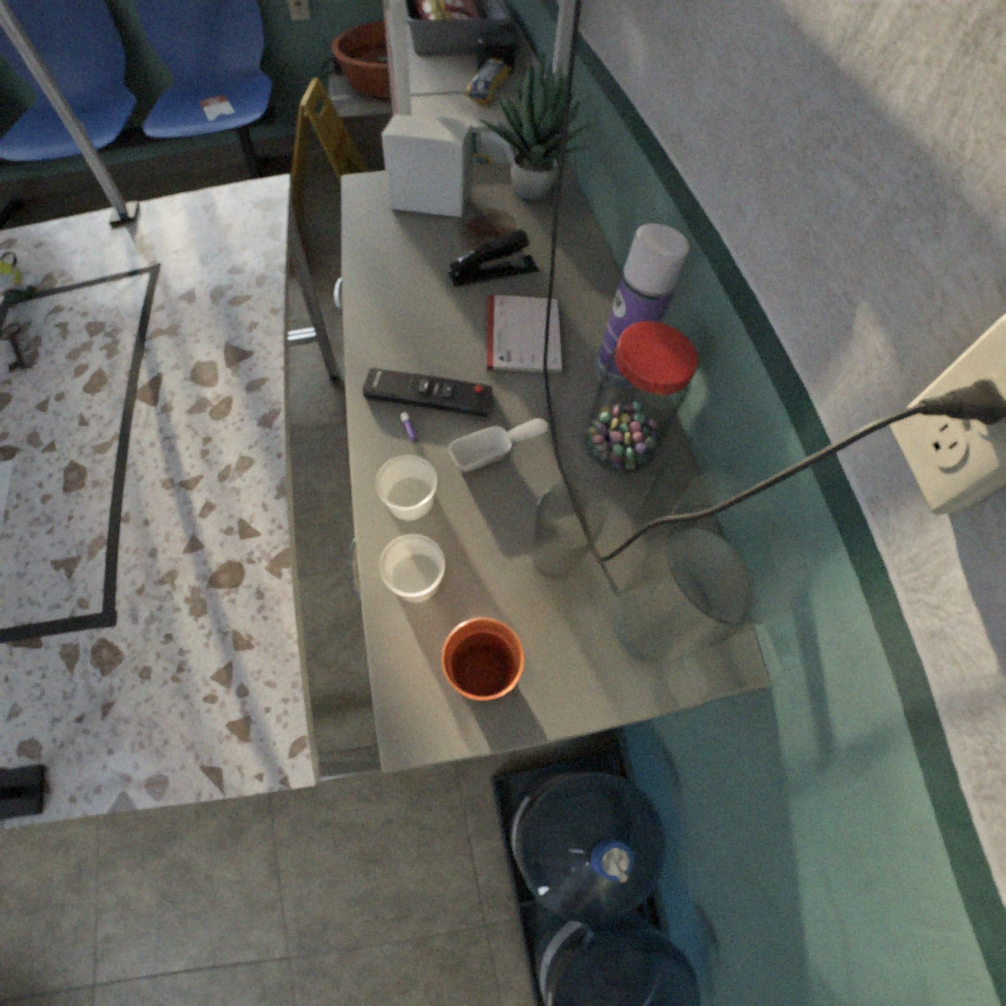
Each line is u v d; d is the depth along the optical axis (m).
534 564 0.645
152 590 0.680
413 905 1.113
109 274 0.922
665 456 0.724
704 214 0.592
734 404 0.613
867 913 0.442
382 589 0.616
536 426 0.694
